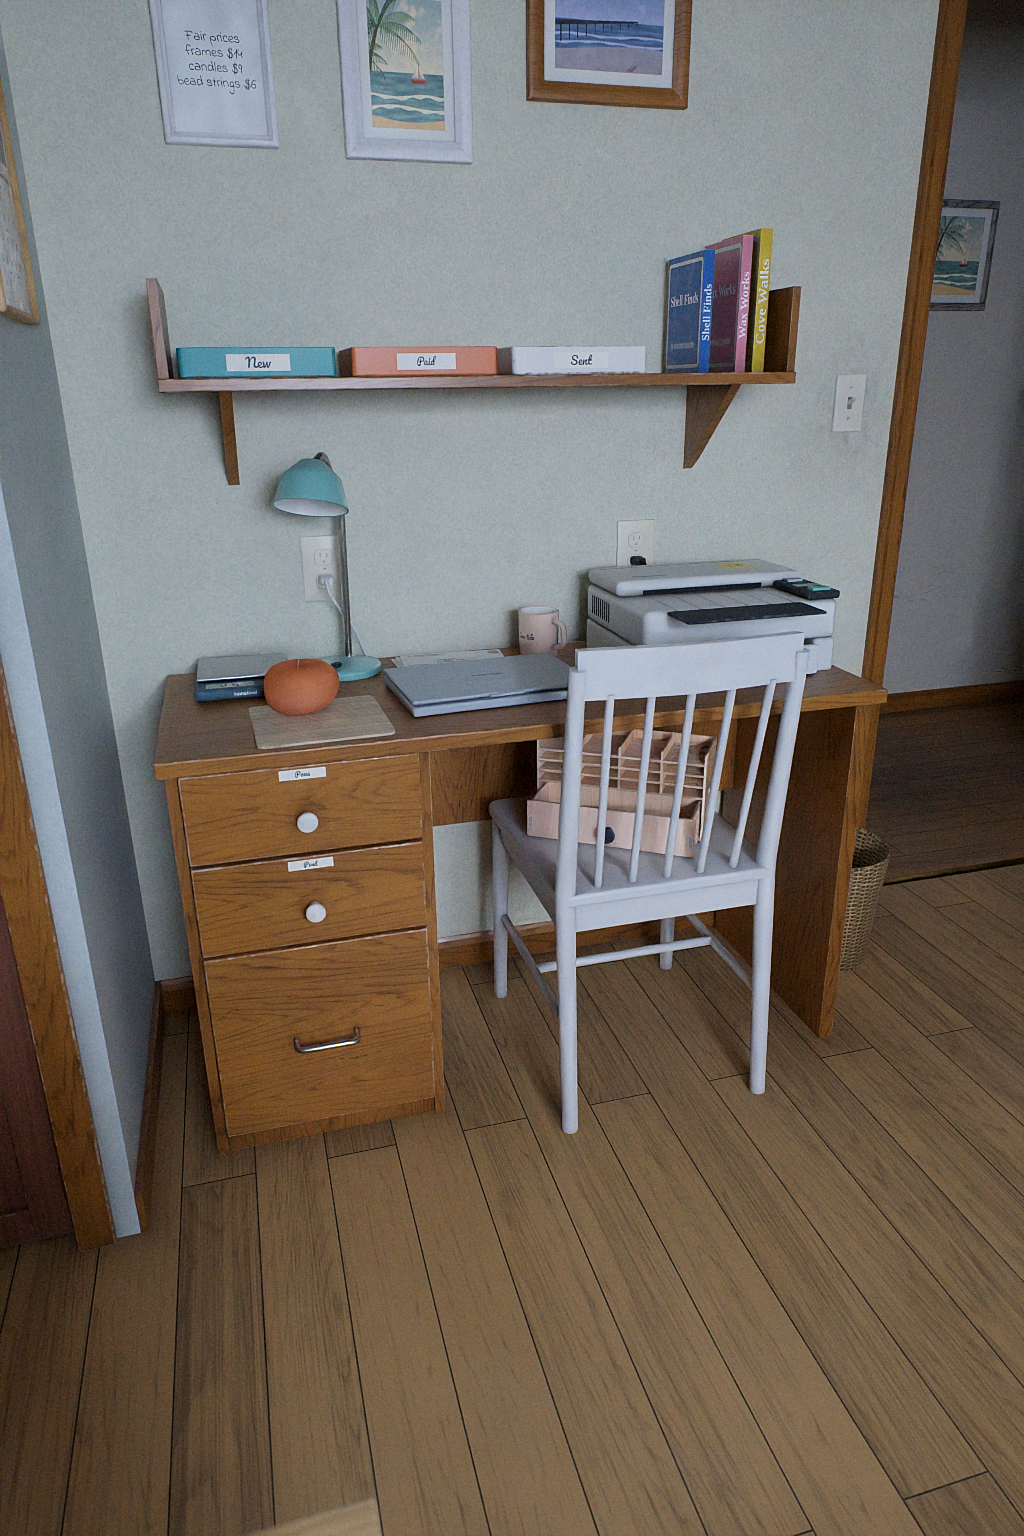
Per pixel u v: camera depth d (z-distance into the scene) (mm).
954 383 3580
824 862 1914
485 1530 1152
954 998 2131
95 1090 1462
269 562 1875
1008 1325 1393
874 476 2154
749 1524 1155
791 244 1936
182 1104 1847
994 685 4078
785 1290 1451
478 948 2275
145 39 1558
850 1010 2096
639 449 1993
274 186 1671
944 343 3517
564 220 1811
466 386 1647
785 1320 1405
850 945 2205
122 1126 1507
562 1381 1323
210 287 1696
